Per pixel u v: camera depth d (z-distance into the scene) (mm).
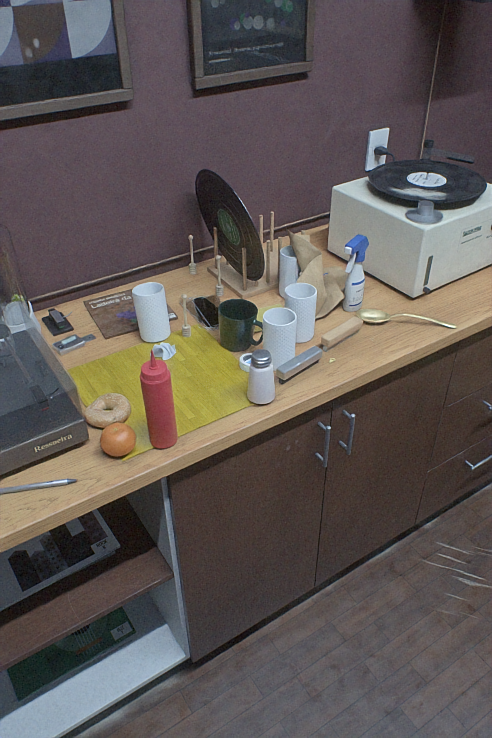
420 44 1761
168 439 1120
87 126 1358
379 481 1653
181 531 1272
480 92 2001
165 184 1538
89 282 1543
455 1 1752
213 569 1416
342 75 1666
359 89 1722
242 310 1391
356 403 1393
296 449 1354
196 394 1254
